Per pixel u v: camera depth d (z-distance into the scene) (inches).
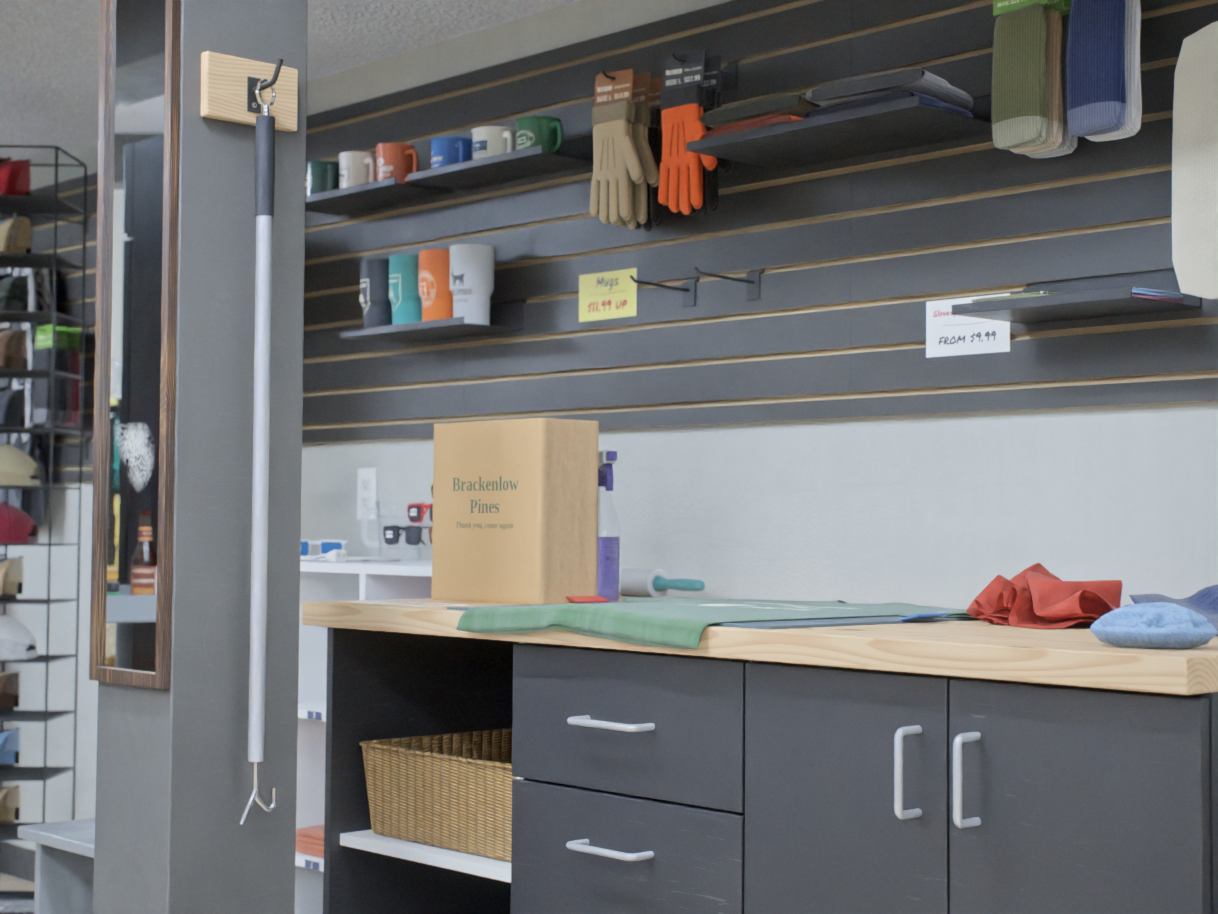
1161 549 108.60
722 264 133.82
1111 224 111.38
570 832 104.12
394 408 161.89
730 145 121.27
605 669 102.46
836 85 114.78
